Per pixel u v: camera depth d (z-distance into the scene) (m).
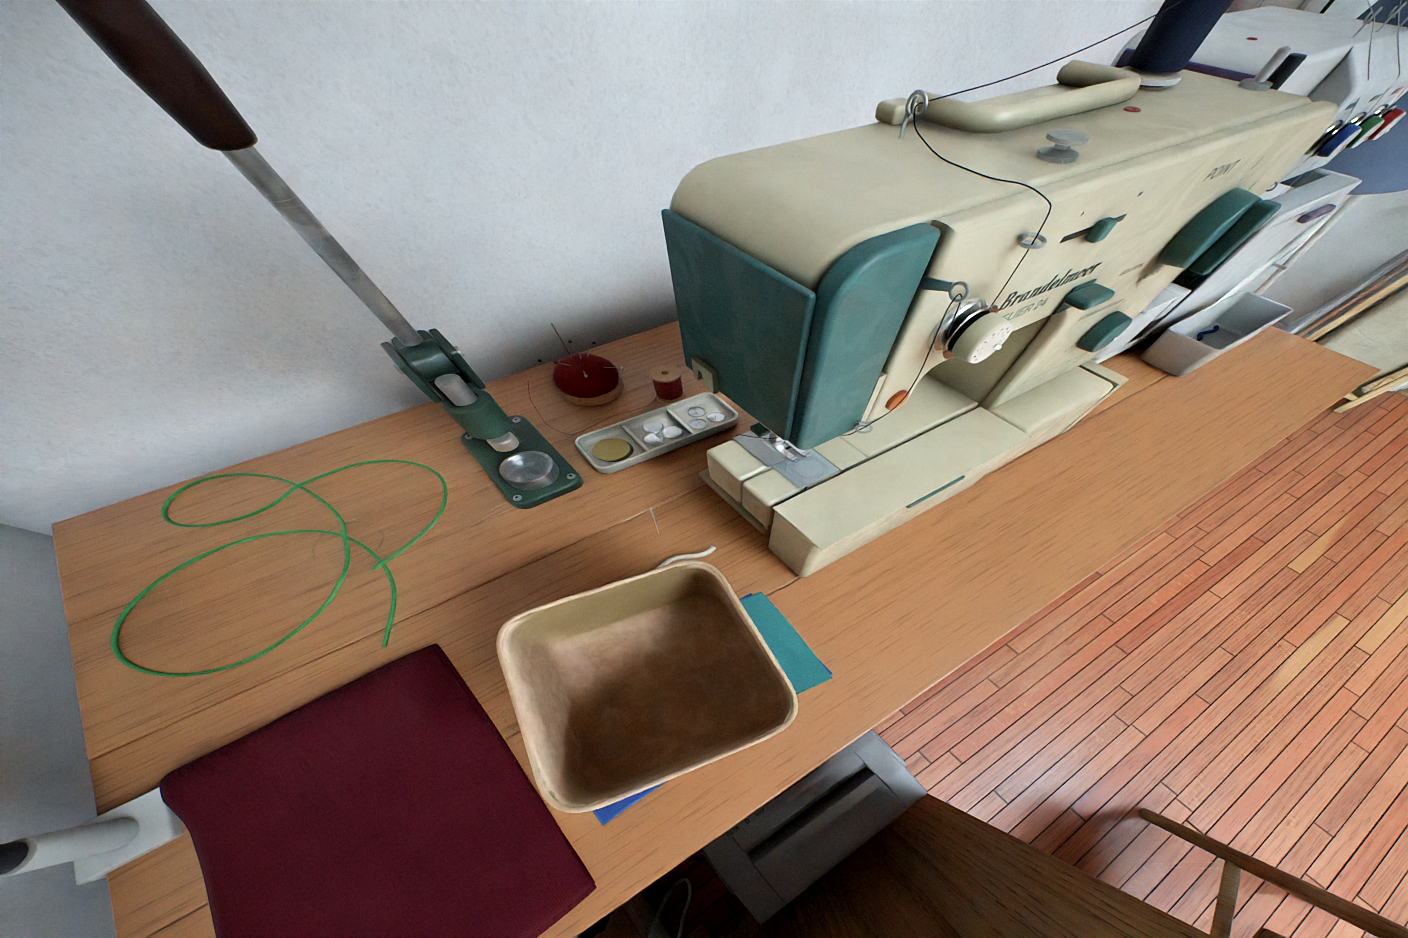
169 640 0.344
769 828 0.612
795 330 0.167
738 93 0.409
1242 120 0.210
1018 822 0.894
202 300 0.340
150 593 0.365
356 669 0.335
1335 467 1.405
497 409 0.326
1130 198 0.192
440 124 0.327
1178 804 0.914
